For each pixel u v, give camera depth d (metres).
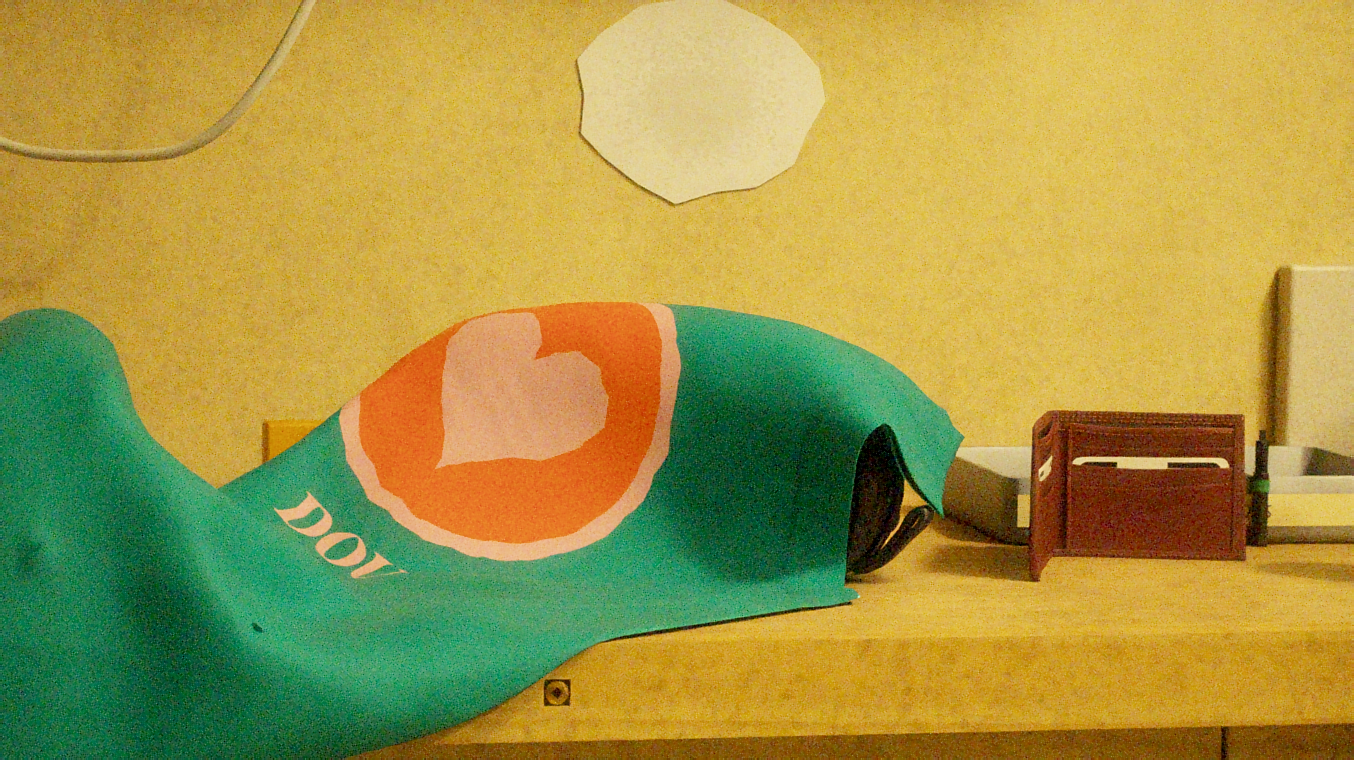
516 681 1.144
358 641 1.139
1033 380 1.720
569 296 1.666
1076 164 1.716
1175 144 1.726
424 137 1.644
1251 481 1.456
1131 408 1.733
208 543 1.133
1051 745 1.239
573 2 1.654
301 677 1.115
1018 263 1.714
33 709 1.113
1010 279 1.713
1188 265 1.733
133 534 1.131
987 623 1.219
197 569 1.123
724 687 1.170
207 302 1.628
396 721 1.128
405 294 1.648
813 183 1.687
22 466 1.134
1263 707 1.213
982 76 1.701
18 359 1.159
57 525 1.129
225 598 1.119
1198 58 1.725
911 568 1.364
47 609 1.120
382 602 1.227
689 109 1.668
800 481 1.288
